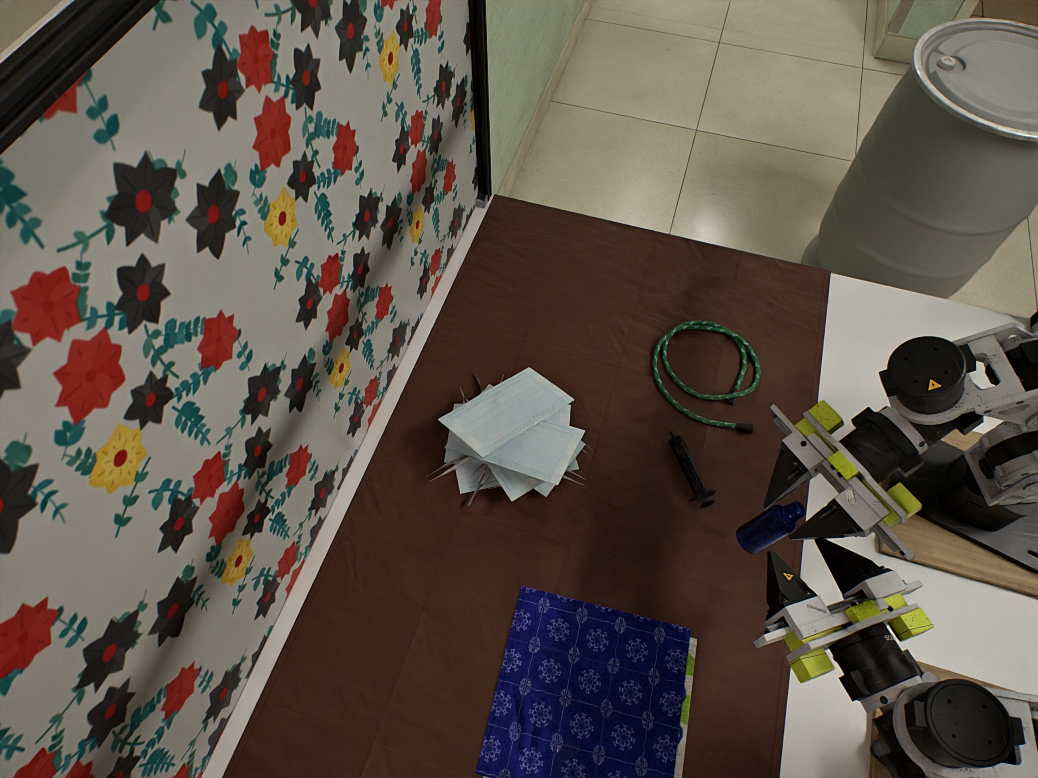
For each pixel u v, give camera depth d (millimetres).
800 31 2998
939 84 1625
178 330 543
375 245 872
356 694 836
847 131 2658
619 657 857
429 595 898
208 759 799
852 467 691
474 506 962
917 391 618
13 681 473
